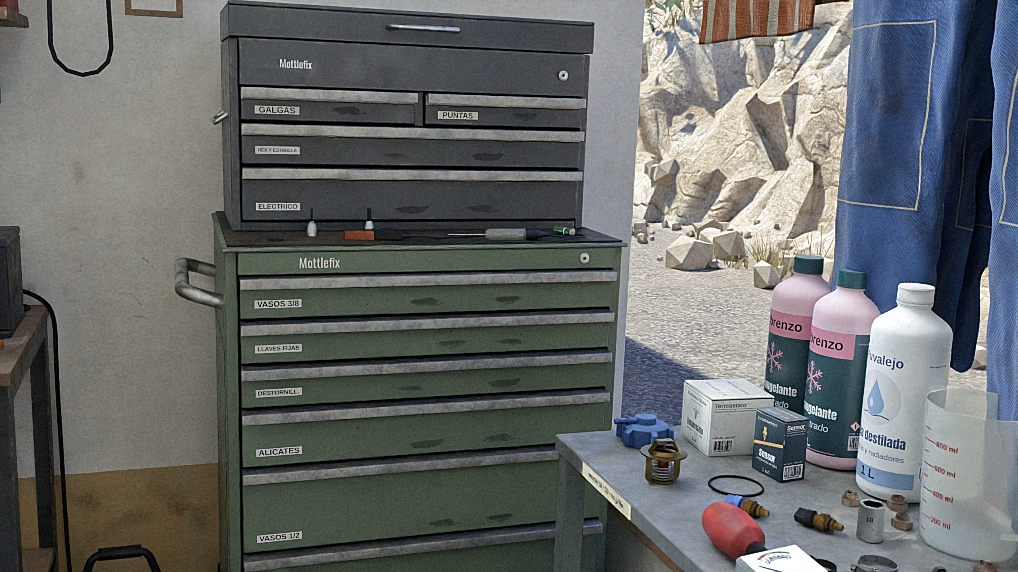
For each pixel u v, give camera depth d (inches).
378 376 68.37
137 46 78.11
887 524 43.12
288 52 68.11
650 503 44.39
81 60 77.11
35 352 72.97
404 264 67.44
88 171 78.73
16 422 80.62
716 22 63.03
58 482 82.43
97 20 76.93
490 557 73.60
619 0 89.35
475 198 74.16
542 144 74.96
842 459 48.91
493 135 72.85
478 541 72.17
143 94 78.89
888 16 46.45
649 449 46.77
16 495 63.14
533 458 72.27
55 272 79.39
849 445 48.74
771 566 36.41
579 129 76.17
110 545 84.68
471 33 71.67
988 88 45.34
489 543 72.48
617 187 92.70
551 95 74.38
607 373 74.22
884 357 44.73
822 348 48.66
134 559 85.52
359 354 67.66
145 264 81.32
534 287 70.63
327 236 68.95
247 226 69.99
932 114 45.01
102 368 81.83
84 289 80.27
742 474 48.26
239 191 69.39
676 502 44.61
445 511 71.80
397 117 71.27
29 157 77.28
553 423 73.11
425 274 67.69
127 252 80.73
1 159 76.73
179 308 82.78
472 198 74.09
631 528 80.69
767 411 48.24
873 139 47.49
